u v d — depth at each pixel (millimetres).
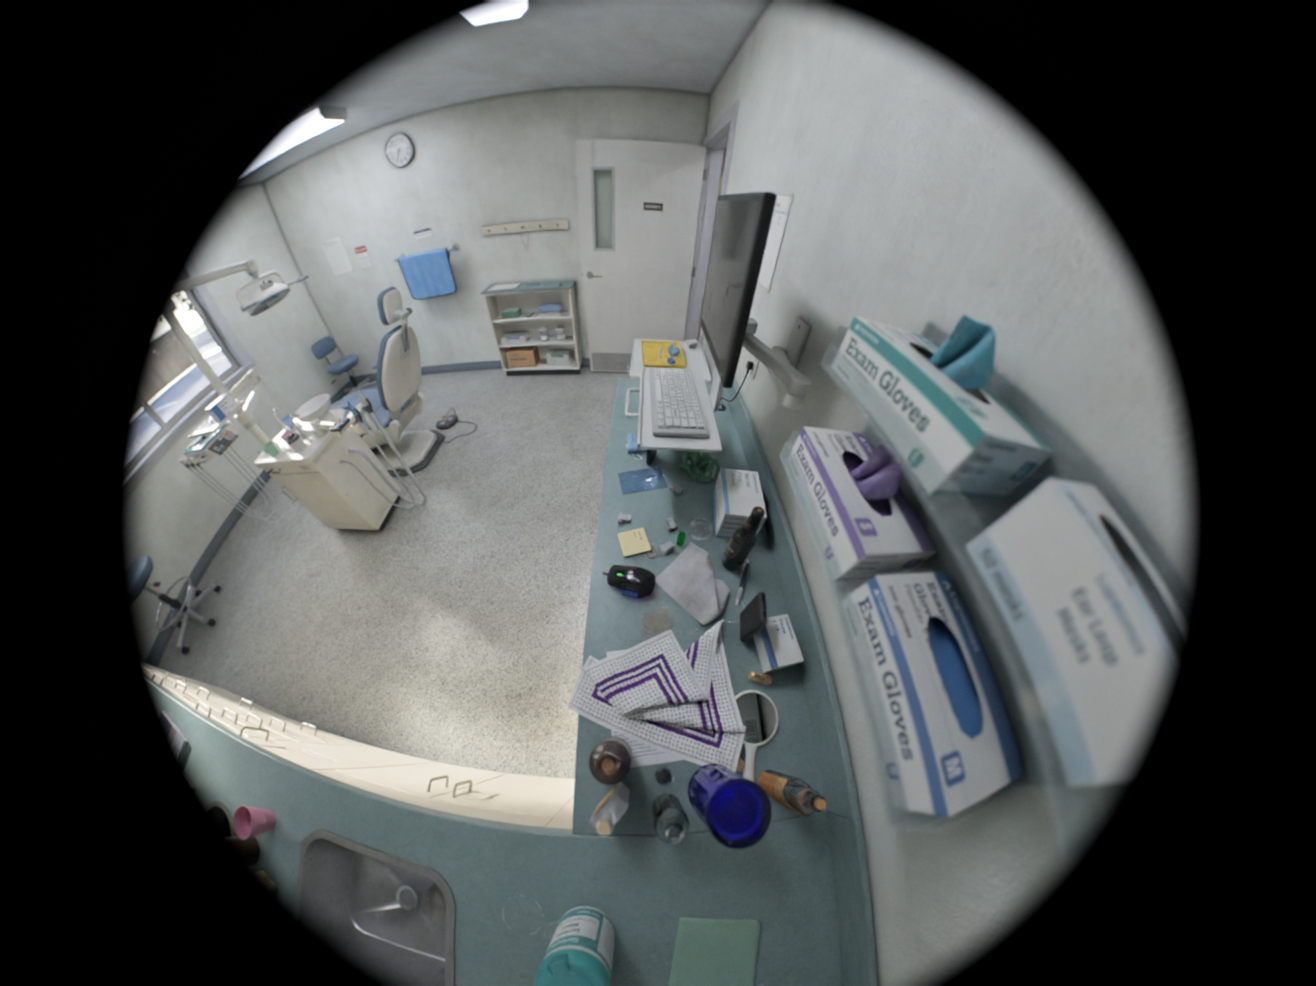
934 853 230
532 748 1127
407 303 2343
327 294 2036
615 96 1289
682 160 1611
